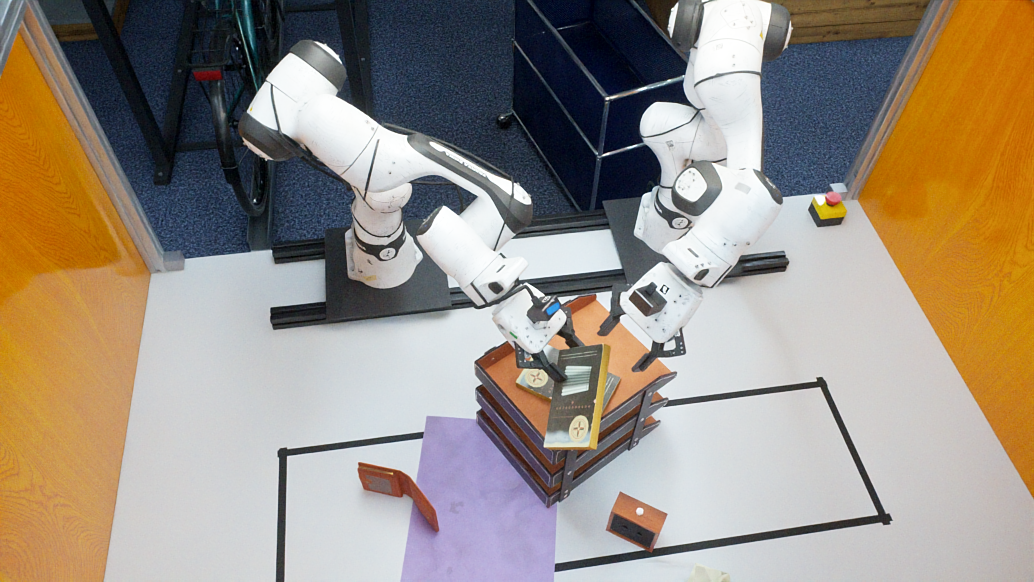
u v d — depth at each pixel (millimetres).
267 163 3274
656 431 1745
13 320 1301
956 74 1754
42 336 1392
